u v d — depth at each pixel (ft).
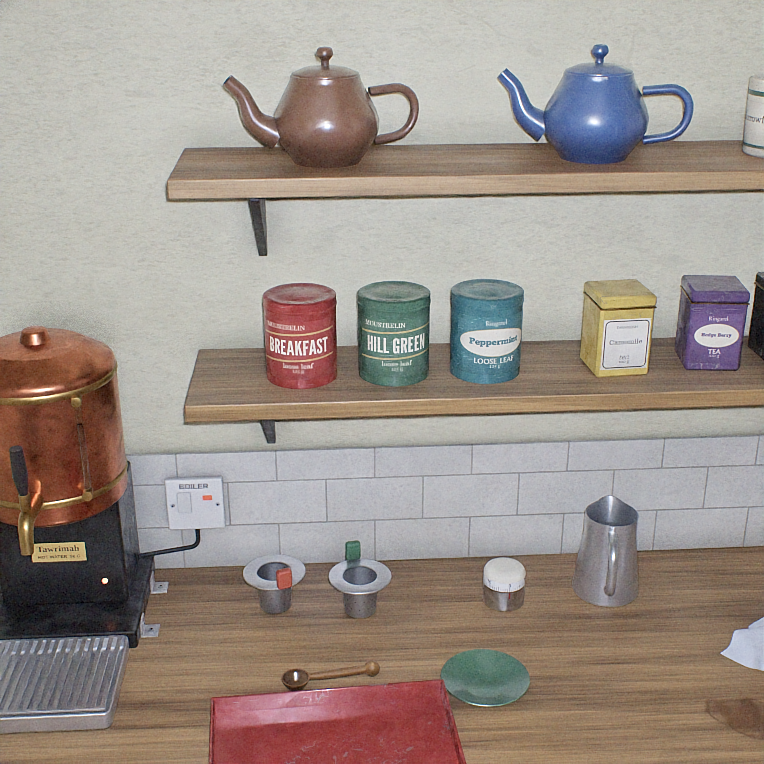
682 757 4.317
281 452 5.372
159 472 5.369
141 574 5.361
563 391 4.656
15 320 5.055
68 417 4.533
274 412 4.561
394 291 4.701
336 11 4.623
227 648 4.971
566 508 5.608
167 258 4.990
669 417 5.484
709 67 4.821
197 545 5.502
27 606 5.111
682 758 4.312
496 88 4.793
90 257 4.963
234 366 4.924
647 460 5.530
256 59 4.677
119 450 4.848
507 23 4.690
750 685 4.725
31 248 4.929
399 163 4.435
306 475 5.431
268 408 4.552
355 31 4.660
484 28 4.691
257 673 4.805
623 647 4.975
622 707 4.593
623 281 4.851
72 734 4.444
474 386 4.707
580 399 4.635
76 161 4.792
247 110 4.291
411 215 4.989
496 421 5.427
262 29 4.631
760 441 5.532
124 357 5.162
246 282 5.060
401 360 4.658
